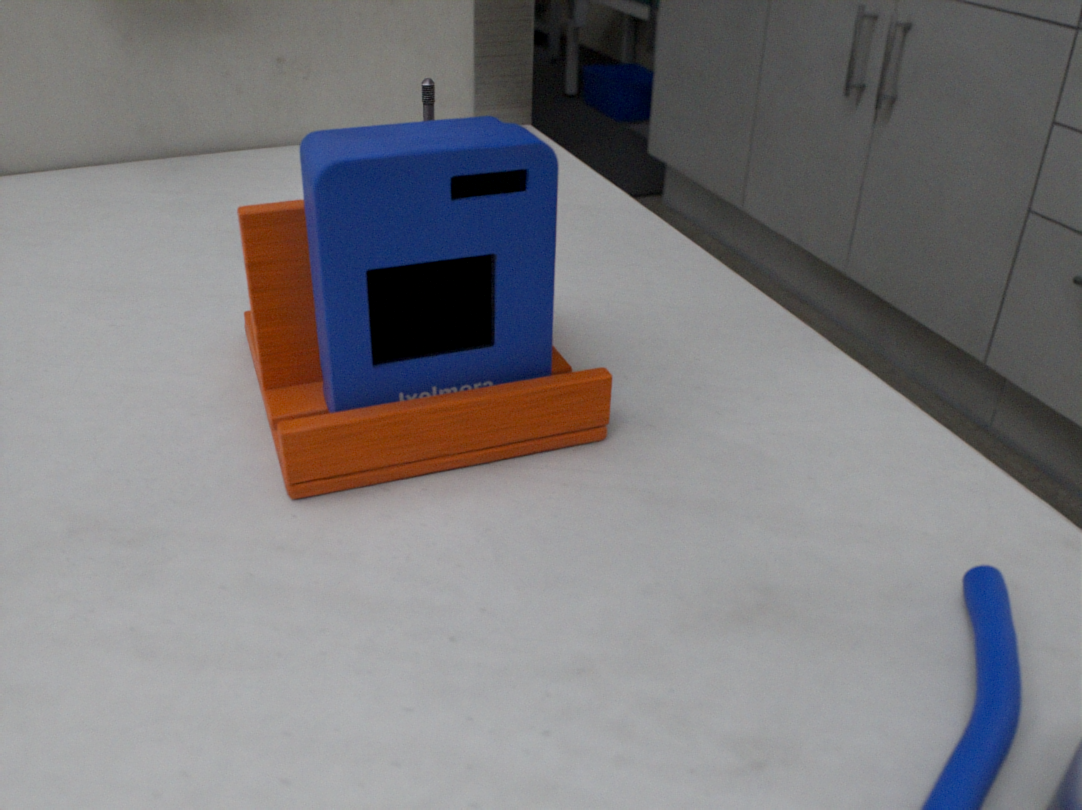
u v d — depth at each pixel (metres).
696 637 0.227
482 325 0.276
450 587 0.241
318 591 0.239
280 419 0.290
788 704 0.209
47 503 0.267
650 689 0.213
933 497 0.276
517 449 0.289
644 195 2.803
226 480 0.279
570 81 3.807
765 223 2.182
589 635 0.227
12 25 0.492
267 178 0.519
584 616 0.233
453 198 0.270
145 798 0.185
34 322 0.366
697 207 2.585
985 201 1.560
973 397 1.746
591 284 0.402
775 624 0.231
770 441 0.301
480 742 0.200
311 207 0.245
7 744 0.195
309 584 0.241
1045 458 1.607
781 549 0.255
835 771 0.194
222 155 0.556
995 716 0.194
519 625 0.230
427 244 0.254
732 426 0.308
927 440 0.302
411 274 0.260
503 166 0.251
